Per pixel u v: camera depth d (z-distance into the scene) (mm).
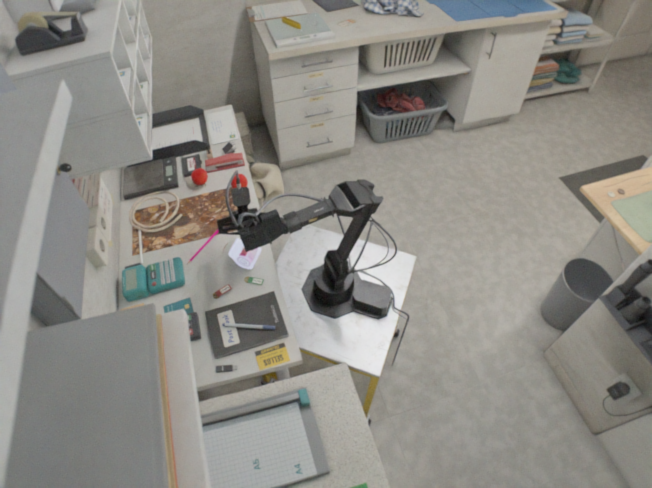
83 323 548
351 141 2611
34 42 808
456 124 2843
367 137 2894
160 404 476
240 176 1438
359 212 1047
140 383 490
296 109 2321
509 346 1856
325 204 1062
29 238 212
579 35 2734
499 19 2117
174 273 1227
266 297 1186
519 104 2761
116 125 927
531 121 2949
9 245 200
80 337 534
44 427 456
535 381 1737
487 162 2676
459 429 1635
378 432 1654
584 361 1557
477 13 2160
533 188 2504
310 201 2525
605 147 2730
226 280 1243
